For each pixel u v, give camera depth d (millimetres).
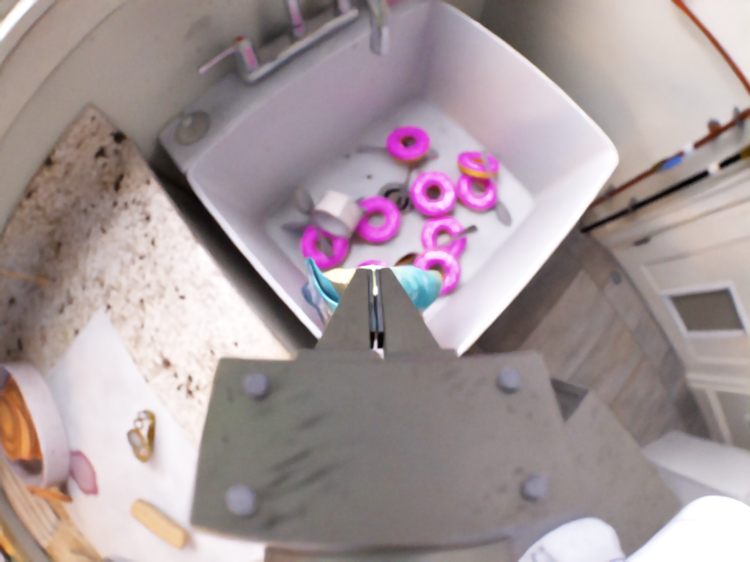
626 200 1061
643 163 873
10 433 262
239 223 545
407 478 57
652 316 1328
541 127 607
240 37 393
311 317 461
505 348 1289
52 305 363
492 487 55
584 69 808
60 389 345
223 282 380
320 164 782
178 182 621
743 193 544
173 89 427
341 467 58
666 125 689
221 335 371
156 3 273
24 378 300
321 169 790
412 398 70
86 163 361
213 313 374
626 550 353
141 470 337
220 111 476
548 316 1312
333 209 645
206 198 455
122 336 364
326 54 497
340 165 793
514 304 1315
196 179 474
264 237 678
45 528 282
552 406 68
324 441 62
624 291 1339
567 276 1338
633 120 791
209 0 334
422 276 290
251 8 404
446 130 816
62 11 161
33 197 300
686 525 87
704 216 751
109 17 233
